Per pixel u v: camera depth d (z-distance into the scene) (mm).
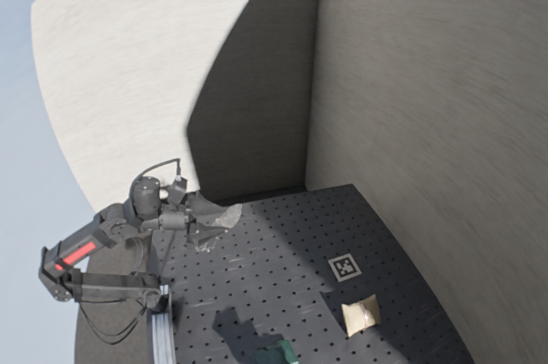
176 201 400
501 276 551
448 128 700
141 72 1231
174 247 814
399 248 842
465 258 725
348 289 713
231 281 721
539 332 346
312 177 2280
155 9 938
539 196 388
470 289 700
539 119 329
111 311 1313
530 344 370
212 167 2050
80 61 907
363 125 1254
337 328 614
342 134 1519
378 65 965
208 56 1357
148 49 1134
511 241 509
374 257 811
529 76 306
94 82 1088
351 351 559
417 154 904
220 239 850
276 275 748
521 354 398
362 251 831
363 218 962
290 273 756
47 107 954
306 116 1996
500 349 506
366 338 587
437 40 583
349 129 1416
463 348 517
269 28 1340
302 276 761
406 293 695
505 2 233
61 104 1026
